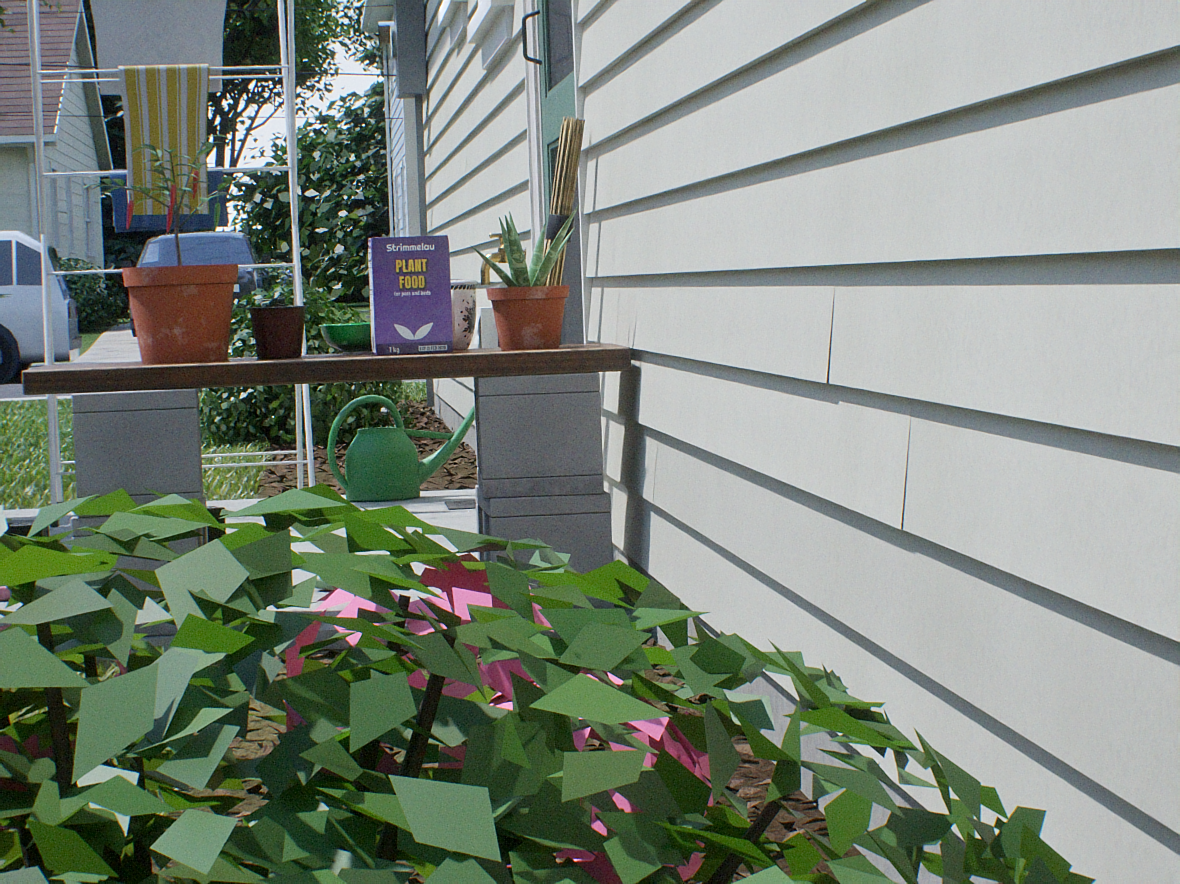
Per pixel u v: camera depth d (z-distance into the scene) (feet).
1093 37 5.277
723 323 10.311
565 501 13.101
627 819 2.977
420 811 2.368
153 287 13.058
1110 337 5.305
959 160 6.491
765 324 9.352
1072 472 5.640
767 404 9.437
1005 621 6.239
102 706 2.423
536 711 2.923
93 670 3.224
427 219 36.452
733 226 9.974
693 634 11.628
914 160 6.987
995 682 6.291
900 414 7.312
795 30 8.444
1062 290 5.665
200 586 2.682
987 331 6.280
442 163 31.965
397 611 2.732
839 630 8.324
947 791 3.304
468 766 2.623
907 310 7.141
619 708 2.621
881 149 7.412
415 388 45.513
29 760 3.050
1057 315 5.694
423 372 12.990
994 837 3.356
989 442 6.343
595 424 13.083
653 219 12.381
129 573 3.281
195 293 13.068
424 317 13.109
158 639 12.837
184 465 12.888
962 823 3.461
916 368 6.998
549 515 13.100
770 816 3.002
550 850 3.414
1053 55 5.563
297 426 20.982
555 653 2.807
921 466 7.030
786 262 8.795
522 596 2.850
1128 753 5.259
